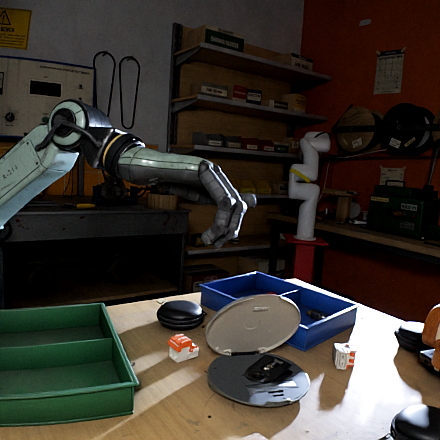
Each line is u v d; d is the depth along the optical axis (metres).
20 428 0.368
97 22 2.323
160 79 2.603
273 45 3.075
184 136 2.743
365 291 2.760
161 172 0.502
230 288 0.820
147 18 2.490
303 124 3.169
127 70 2.472
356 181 2.806
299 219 2.189
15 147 0.574
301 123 3.188
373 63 2.667
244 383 0.483
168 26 2.577
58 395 0.380
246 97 2.694
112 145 0.518
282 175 3.311
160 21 2.541
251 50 2.947
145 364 0.531
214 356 0.566
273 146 2.751
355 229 2.195
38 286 1.886
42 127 0.557
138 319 0.676
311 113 3.150
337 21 2.908
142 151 0.508
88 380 0.474
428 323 0.513
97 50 2.352
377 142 2.593
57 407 0.385
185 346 0.544
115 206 2.003
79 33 2.276
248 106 2.560
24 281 1.897
